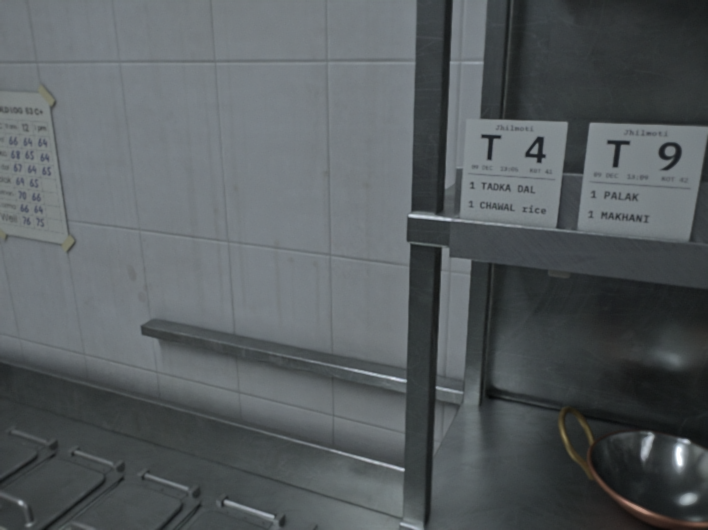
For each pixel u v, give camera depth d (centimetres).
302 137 94.4
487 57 72.4
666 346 77.9
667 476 69.5
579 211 47.5
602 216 46.6
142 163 109.0
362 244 95.6
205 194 105.3
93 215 117.8
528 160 47.7
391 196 91.2
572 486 69.9
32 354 138.5
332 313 101.7
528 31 73.7
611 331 80.1
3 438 124.6
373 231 94.1
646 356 79.2
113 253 118.6
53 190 119.8
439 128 51.2
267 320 107.8
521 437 79.1
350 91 89.0
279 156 97.1
